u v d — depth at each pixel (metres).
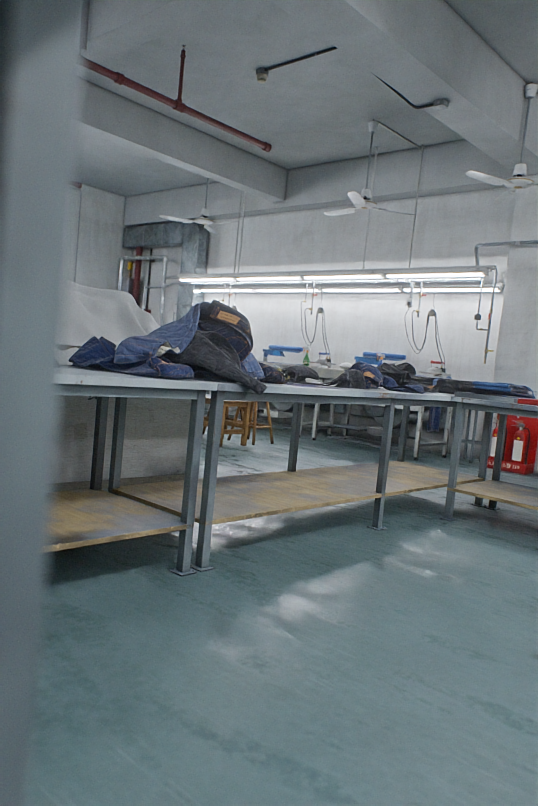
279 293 9.324
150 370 2.522
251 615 2.207
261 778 1.358
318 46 5.432
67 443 3.066
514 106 5.621
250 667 1.836
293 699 1.686
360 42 4.296
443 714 1.687
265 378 2.925
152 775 1.335
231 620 2.149
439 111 5.276
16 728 0.363
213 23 5.230
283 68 5.895
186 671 1.778
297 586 2.538
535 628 2.351
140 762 1.372
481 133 5.658
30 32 0.323
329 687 1.767
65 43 0.337
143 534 2.383
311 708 1.651
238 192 9.564
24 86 0.324
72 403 3.060
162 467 3.480
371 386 3.594
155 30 4.568
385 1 4.117
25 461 0.347
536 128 6.006
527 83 5.745
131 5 4.468
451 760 1.490
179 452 3.550
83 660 1.785
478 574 2.934
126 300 3.413
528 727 1.668
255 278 8.946
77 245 10.827
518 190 6.727
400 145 7.571
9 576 0.349
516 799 1.376
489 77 5.232
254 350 9.642
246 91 6.474
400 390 3.859
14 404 0.339
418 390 3.756
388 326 8.093
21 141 0.326
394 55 4.426
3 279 0.327
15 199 0.327
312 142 7.753
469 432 7.359
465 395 3.928
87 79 6.578
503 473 6.329
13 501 0.345
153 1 4.304
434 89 4.886
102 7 4.705
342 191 8.295
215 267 10.240
